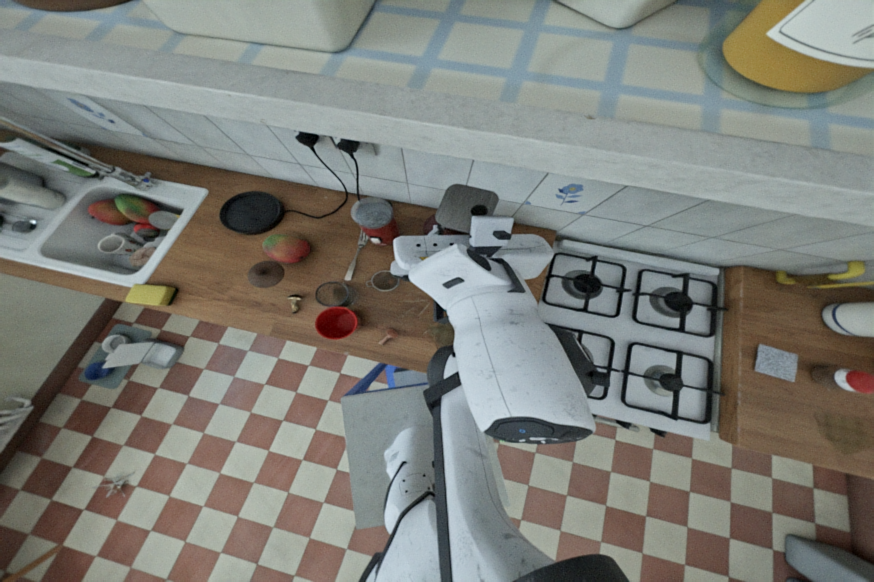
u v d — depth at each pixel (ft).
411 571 0.877
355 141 1.554
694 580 3.775
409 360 1.977
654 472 4.167
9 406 4.165
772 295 2.072
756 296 2.072
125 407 4.587
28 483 4.276
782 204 0.324
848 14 0.228
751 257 2.003
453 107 0.325
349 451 2.024
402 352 1.995
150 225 2.664
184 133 2.000
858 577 3.240
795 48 0.260
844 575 3.324
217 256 2.256
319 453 4.327
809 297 2.062
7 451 4.299
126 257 2.830
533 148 0.321
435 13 0.375
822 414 1.823
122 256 2.835
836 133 0.302
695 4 0.371
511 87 0.331
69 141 2.658
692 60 0.339
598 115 0.316
